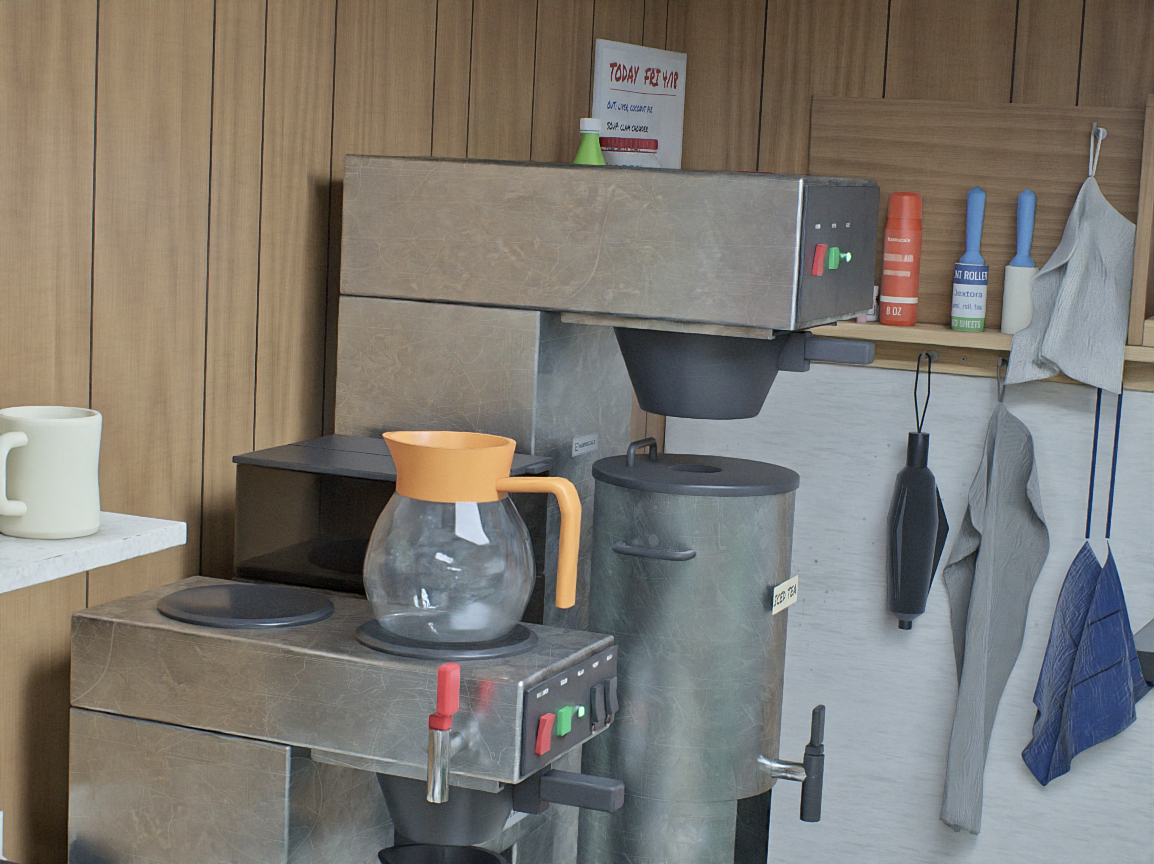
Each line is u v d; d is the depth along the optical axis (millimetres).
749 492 2265
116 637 1927
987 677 3368
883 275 3286
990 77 3290
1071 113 3236
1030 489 3250
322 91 2407
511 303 2273
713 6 3451
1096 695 3235
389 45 2543
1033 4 3252
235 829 1899
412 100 2611
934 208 3333
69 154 1986
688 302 2195
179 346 2189
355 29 2463
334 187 2454
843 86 3382
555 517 2355
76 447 1692
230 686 1885
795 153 3424
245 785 1890
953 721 3268
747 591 2286
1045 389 3300
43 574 1615
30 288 1951
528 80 2921
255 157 2289
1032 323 3205
